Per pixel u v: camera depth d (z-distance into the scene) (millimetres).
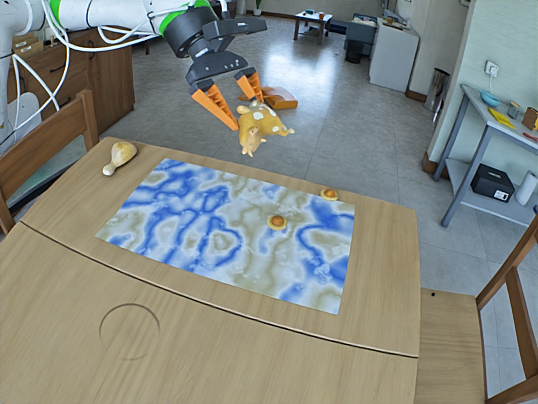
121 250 529
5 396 293
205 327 444
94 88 1925
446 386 650
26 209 1560
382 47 3260
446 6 2540
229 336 438
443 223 1780
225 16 439
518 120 1467
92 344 391
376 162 2238
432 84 3048
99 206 603
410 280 539
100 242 535
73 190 630
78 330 402
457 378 664
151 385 365
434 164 2165
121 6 565
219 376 391
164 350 408
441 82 2956
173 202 631
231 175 713
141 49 4065
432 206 1931
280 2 6611
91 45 1704
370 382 396
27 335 368
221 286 500
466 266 1568
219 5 5506
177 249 545
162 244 549
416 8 3351
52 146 670
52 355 358
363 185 2014
